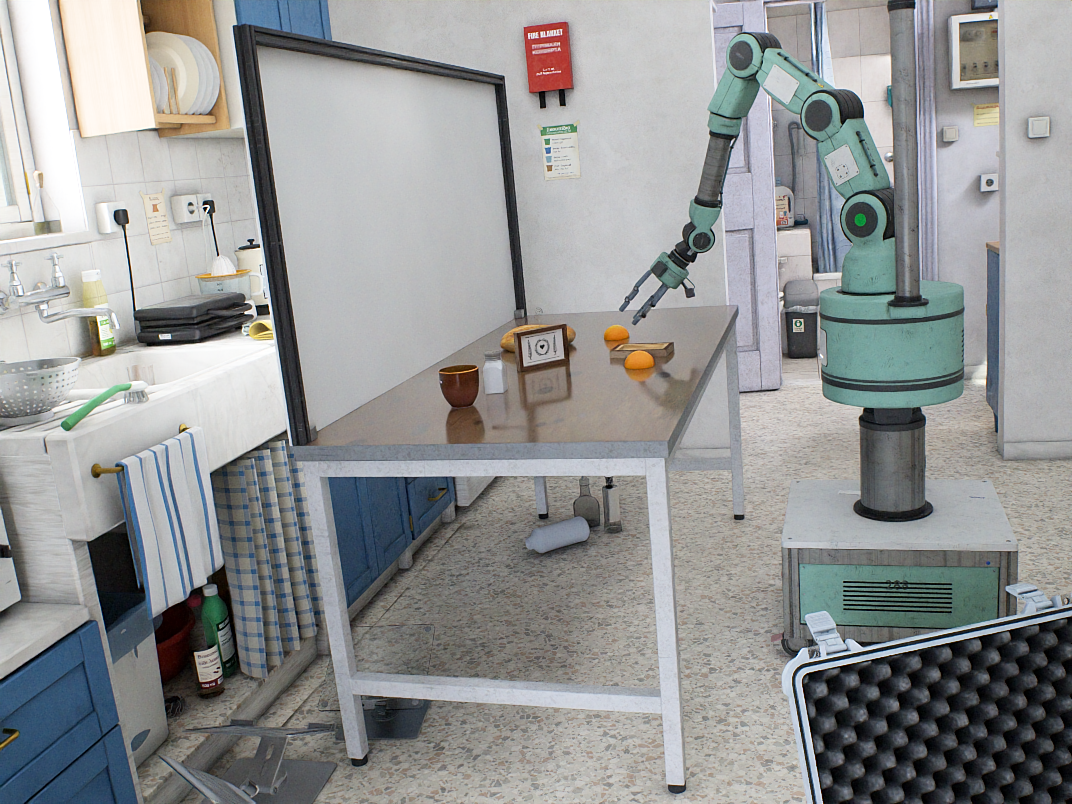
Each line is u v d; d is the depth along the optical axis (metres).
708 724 2.269
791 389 5.328
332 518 2.124
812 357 6.063
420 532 3.404
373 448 2.013
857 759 1.423
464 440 1.979
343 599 2.161
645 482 4.028
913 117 2.142
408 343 2.650
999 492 3.528
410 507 3.331
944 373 2.351
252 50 1.898
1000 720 1.463
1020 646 1.475
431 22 4.020
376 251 2.475
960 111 4.888
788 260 6.129
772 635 2.560
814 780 1.399
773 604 2.840
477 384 2.251
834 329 2.421
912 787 1.440
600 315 3.429
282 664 2.483
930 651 1.471
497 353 2.356
